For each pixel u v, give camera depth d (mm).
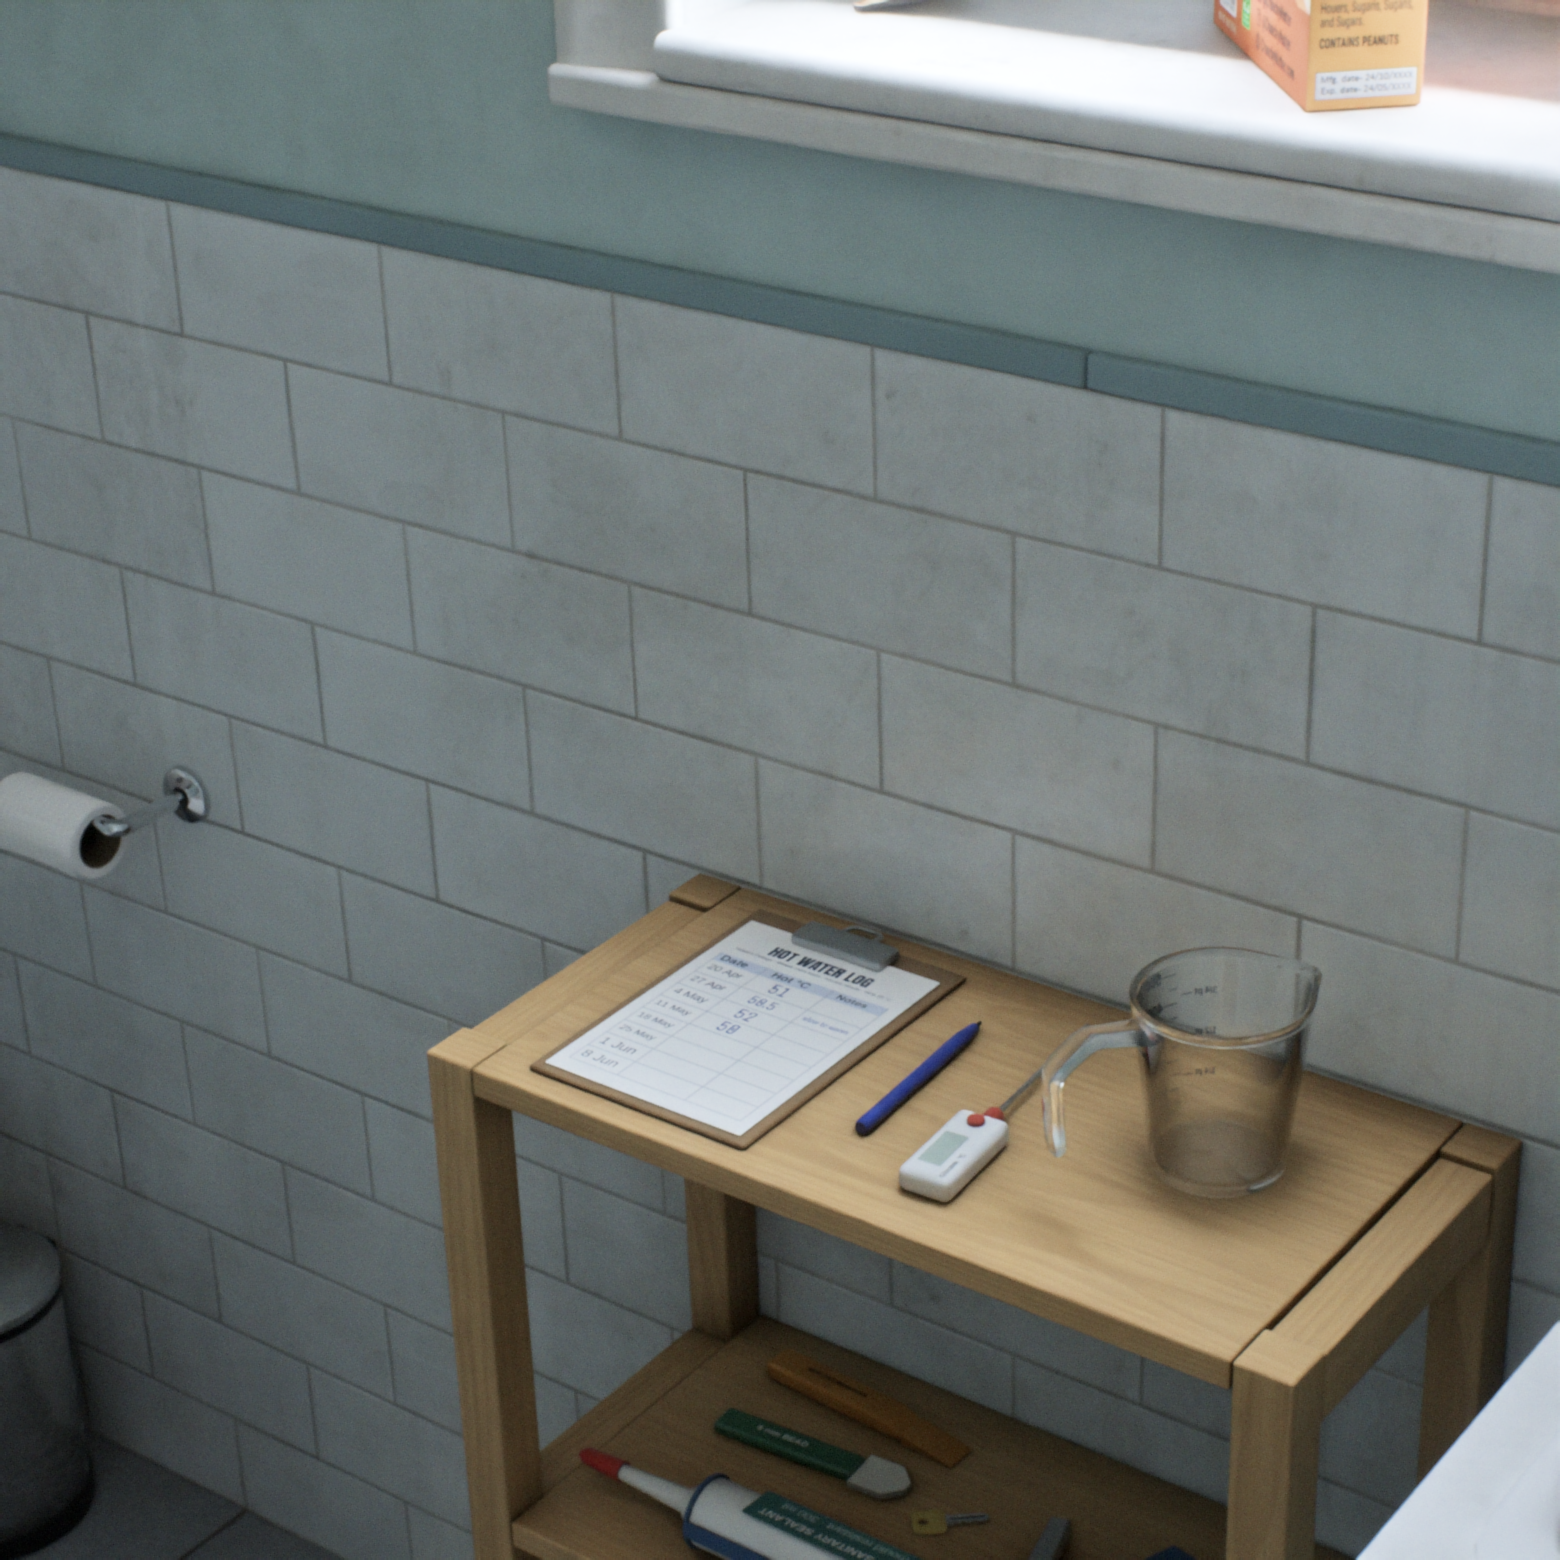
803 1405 2229
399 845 2372
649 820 2203
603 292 2043
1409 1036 1888
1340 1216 1801
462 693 2267
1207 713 1886
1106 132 1748
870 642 2022
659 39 1912
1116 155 1754
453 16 2041
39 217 2344
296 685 2373
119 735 2525
